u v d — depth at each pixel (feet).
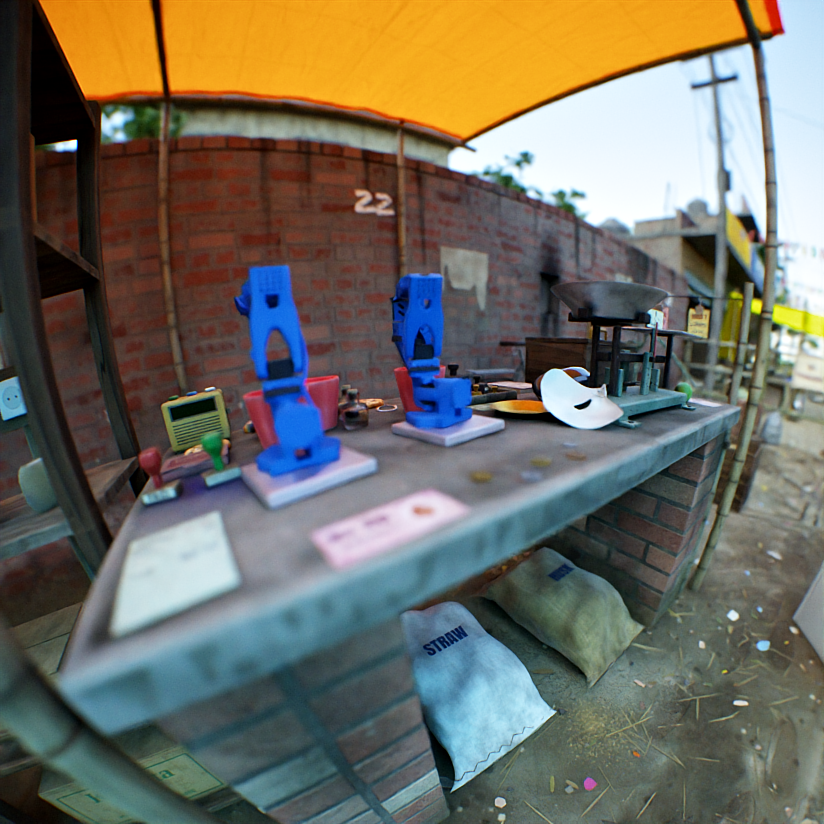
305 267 4.697
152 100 1.827
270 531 0.909
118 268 2.892
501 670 2.751
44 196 1.684
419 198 5.300
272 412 1.355
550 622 3.390
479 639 3.022
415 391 1.914
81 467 0.879
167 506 1.074
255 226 3.920
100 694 0.415
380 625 0.981
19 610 2.945
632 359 2.198
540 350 3.550
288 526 0.935
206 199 3.265
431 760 1.533
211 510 1.037
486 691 2.565
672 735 2.562
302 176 3.950
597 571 4.328
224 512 1.022
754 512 6.423
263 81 2.416
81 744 0.382
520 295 7.705
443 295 6.478
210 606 0.616
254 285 1.060
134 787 0.478
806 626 3.270
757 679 2.901
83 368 3.066
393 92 3.299
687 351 14.776
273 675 0.802
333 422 2.020
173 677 0.523
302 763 0.964
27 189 0.372
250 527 0.929
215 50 1.564
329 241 4.743
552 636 3.400
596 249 8.761
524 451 1.503
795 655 3.046
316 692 0.918
